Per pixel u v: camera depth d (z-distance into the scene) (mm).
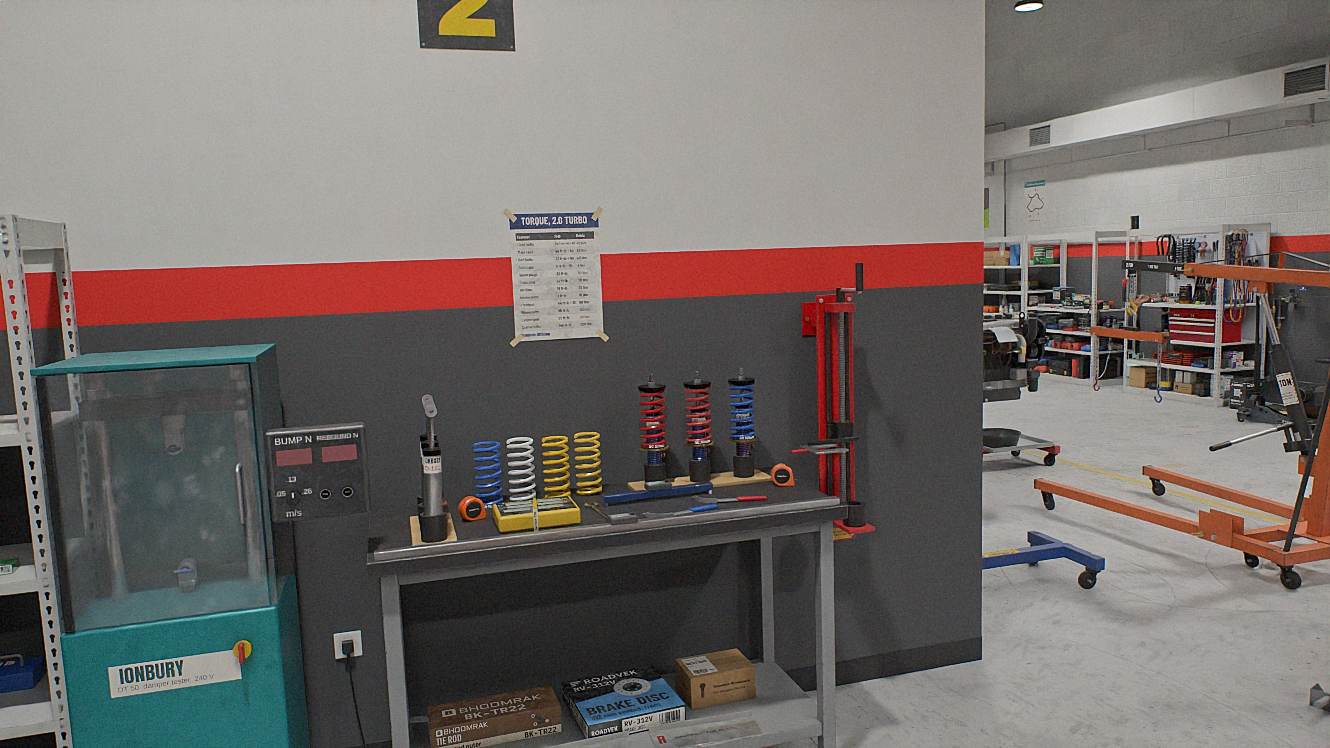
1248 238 9411
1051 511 5783
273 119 2772
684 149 3151
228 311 2790
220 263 2770
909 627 3612
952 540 3628
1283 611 4099
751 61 3188
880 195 3384
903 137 3387
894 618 3587
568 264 3074
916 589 3603
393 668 2476
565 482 3149
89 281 2675
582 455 3157
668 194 3151
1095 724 3188
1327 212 8676
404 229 2913
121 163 2668
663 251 3166
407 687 3064
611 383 3161
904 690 3486
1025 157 12667
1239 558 4804
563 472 3010
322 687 2984
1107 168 11256
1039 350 6842
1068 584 4521
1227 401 9246
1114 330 5731
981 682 3528
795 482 3088
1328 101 8596
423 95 2889
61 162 2625
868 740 3137
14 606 2705
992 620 4115
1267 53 9148
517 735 2848
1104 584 4504
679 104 3130
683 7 3100
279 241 2811
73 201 2643
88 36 2612
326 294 2866
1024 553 4530
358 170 2856
